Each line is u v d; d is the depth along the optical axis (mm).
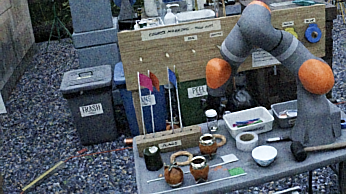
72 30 6679
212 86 1966
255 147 1957
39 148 3251
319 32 2204
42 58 5706
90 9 3689
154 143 1909
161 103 3442
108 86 3215
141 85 1802
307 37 2184
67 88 3074
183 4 6005
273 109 2211
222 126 2188
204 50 2057
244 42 1804
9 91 4322
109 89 3228
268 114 2165
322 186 2728
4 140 3100
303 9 2187
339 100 4008
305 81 1815
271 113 2310
